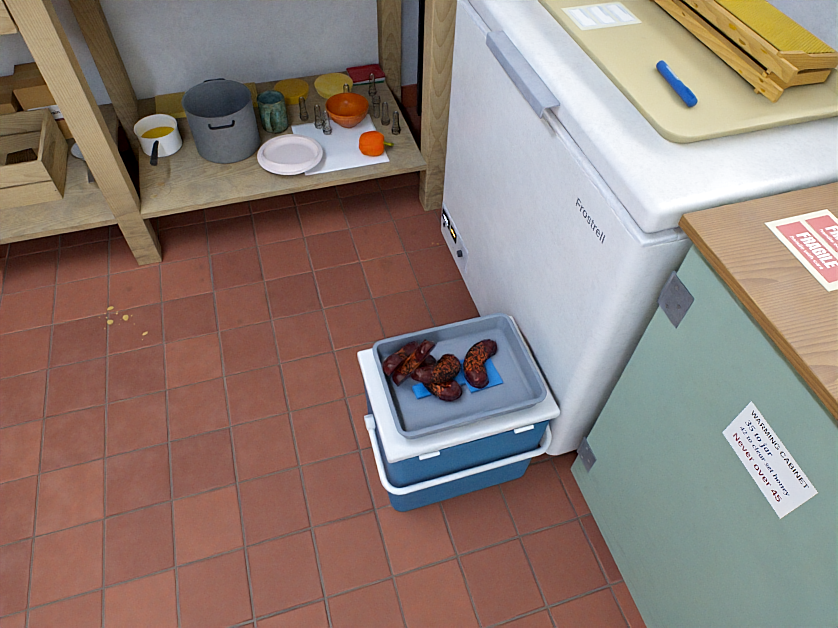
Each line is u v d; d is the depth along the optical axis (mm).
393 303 1796
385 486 1240
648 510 1104
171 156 1881
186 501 1406
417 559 1340
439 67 1641
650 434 1039
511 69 1075
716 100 983
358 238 1961
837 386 614
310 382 1617
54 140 1790
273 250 1917
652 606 1171
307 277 1850
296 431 1526
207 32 1980
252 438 1510
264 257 1897
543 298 1257
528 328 1377
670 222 848
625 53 1069
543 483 1459
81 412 1540
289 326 1731
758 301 683
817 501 707
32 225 1674
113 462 1459
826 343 648
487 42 1151
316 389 1604
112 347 1668
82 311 1743
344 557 1338
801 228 758
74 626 1235
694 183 854
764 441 771
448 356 1232
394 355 1179
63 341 1676
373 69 2194
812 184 883
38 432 1503
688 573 1017
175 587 1290
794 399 708
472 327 1300
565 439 1391
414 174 2172
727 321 790
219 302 1778
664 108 964
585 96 985
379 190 2114
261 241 1939
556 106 1016
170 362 1643
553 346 1261
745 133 935
